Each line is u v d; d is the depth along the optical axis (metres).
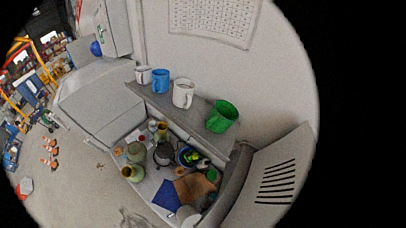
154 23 0.293
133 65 0.524
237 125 0.281
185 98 0.303
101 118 0.577
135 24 0.361
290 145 0.077
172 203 0.454
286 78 0.082
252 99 0.205
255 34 0.096
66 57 6.627
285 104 0.108
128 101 0.681
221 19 0.134
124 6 0.280
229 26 0.133
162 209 0.429
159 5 0.210
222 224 0.107
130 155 0.472
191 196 0.471
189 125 0.298
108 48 0.478
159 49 0.388
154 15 0.260
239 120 0.285
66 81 0.479
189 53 0.297
